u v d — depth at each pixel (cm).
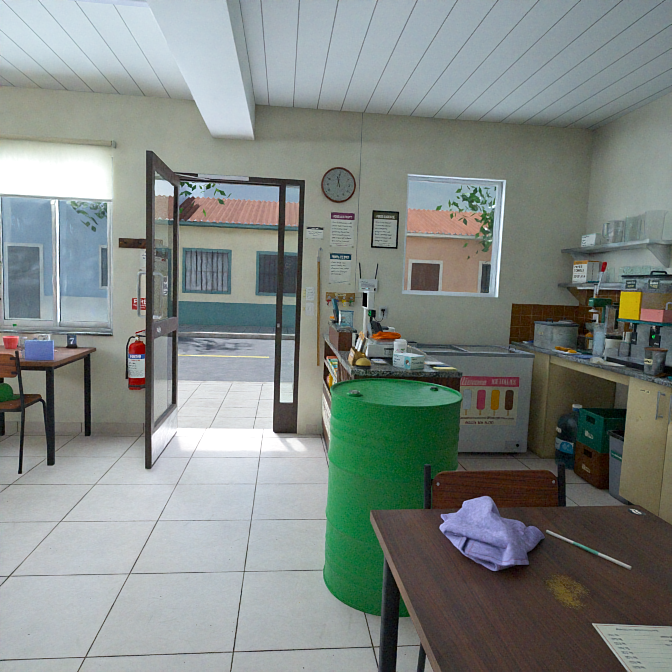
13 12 289.6
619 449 331.6
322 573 237.1
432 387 236.7
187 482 337.2
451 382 269.3
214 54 267.5
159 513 291.2
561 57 318.7
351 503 210.6
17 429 430.5
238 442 425.1
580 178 458.7
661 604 99.6
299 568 240.5
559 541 123.4
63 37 317.8
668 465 278.6
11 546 250.0
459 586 103.1
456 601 98.1
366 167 438.7
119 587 220.4
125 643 186.9
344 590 215.5
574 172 457.6
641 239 391.4
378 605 208.2
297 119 429.0
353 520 210.4
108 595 214.6
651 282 314.6
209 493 321.2
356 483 208.4
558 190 457.8
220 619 202.1
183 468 361.9
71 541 256.9
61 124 411.0
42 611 202.8
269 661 180.7
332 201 437.5
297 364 450.6
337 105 419.2
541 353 417.9
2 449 386.4
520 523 124.1
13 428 430.1
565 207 460.0
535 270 463.0
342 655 185.1
